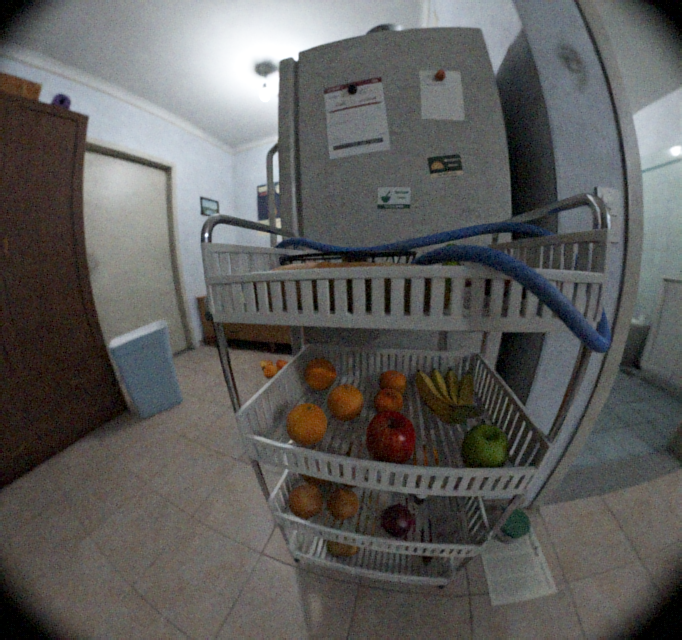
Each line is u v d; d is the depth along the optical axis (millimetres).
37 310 551
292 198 501
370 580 370
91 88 690
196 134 1822
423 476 215
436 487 215
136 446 781
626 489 336
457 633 193
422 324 174
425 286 186
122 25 415
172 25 576
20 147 319
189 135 1744
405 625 240
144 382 994
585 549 252
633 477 356
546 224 345
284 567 406
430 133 380
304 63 391
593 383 346
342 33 904
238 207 2611
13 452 332
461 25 417
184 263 1979
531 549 334
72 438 663
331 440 589
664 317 687
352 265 206
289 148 468
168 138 1520
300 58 388
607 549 210
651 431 475
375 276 173
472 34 267
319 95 411
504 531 386
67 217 649
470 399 344
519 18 182
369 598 321
